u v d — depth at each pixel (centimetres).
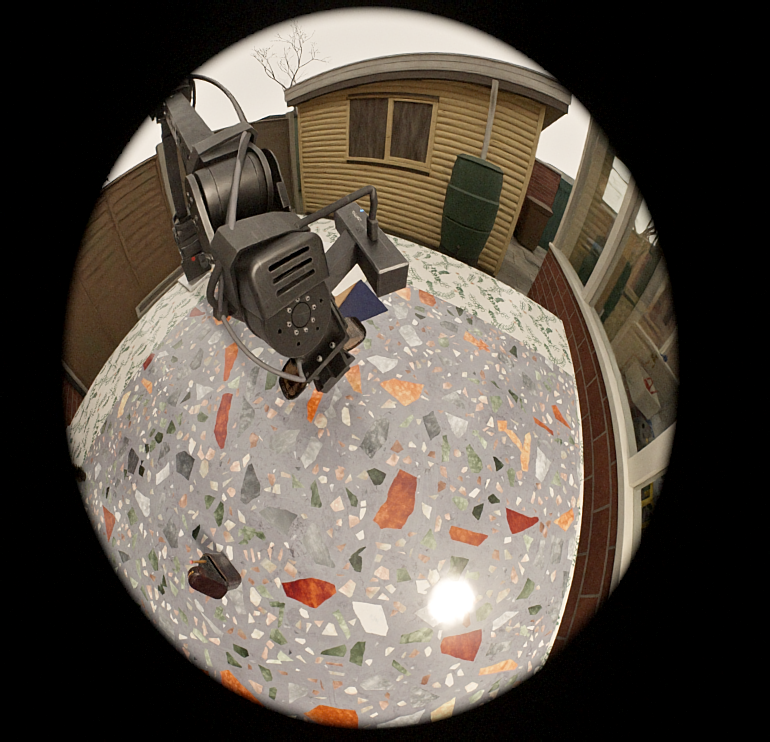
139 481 19.8
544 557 18.8
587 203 75.5
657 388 79.9
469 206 158.3
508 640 12.3
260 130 178.3
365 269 18.0
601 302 60.5
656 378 78.9
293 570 19.4
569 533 20.0
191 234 42.1
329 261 19.3
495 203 151.5
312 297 14.3
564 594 13.9
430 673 11.4
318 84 148.1
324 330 16.3
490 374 38.1
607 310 60.2
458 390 35.6
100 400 25.0
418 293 50.8
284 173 258.2
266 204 13.9
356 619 16.5
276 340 13.1
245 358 36.6
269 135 195.0
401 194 236.4
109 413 24.2
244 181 11.0
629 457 25.7
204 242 12.0
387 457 28.7
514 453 29.2
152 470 21.8
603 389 44.5
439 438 30.6
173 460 24.0
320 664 12.1
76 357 67.1
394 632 15.5
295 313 13.6
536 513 23.2
